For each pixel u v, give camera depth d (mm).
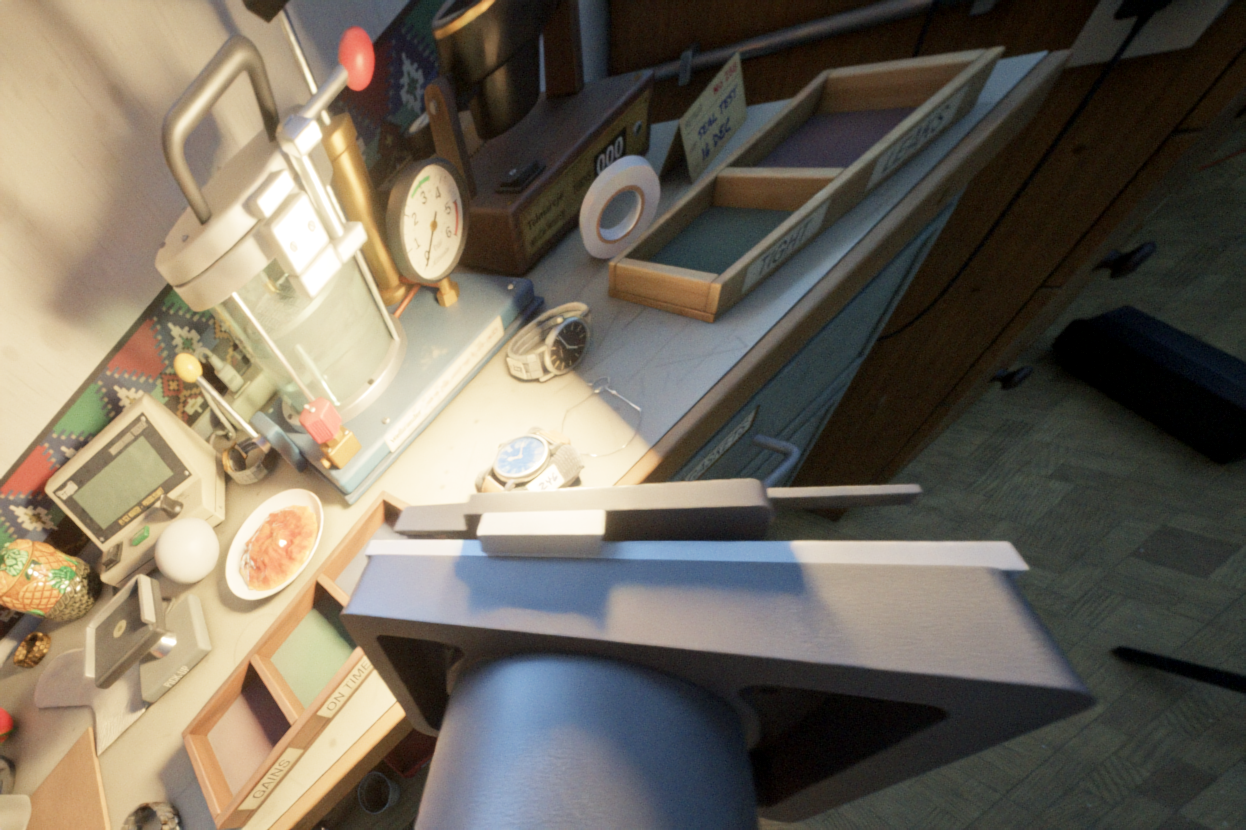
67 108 381
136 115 405
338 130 325
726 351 256
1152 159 382
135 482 476
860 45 446
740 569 60
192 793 329
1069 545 716
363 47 221
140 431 448
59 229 421
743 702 60
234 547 427
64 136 389
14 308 437
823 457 809
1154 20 324
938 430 707
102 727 425
